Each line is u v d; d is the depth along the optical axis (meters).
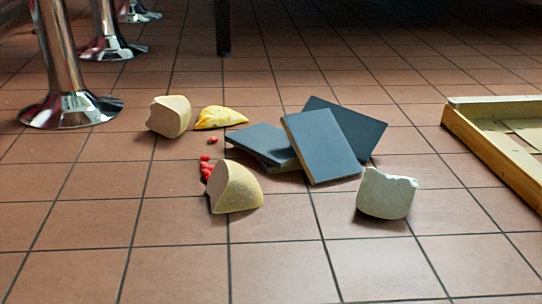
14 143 1.137
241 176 0.893
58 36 1.156
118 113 1.282
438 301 0.725
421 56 1.802
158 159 1.084
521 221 0.906
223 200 0.891
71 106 1.236
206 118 1.216
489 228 0.885
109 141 1.155
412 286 0.751
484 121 1.278
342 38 1.998
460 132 1.189
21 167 1.042
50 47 1.166
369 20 2.285
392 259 0.805
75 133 1.188
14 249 0.809
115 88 1.456
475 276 0.774
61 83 1.219
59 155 1.091
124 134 1.189
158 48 1.823
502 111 1.287
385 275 0.772
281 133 1.126
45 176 1.012
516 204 0.956
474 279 0.768
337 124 1.068
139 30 2.043
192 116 1.290
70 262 0.784
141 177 1.016
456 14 2.436
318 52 1.820
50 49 1.168
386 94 1.458
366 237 0.855
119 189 0.974
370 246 0.834
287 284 0.750
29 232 0.849
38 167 1.043
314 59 1.744
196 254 0.807
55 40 1.158
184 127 1.163
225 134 1.200
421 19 2.325
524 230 0.882
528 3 2.720
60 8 1.131
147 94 1.420
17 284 0.738
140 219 0.888
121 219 0.887
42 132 1.190
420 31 2.124
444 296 0.734
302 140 1.022
